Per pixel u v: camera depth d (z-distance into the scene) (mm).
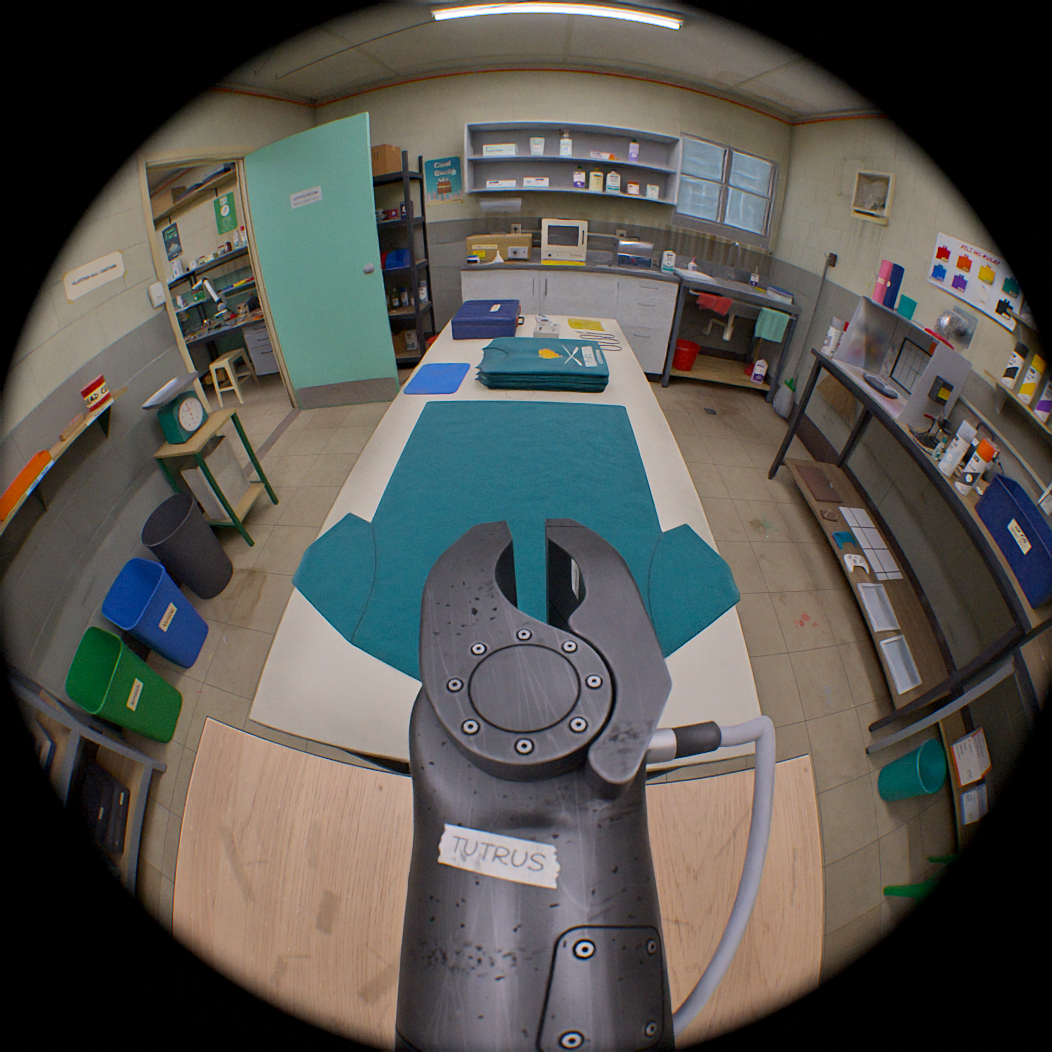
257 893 180
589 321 1408
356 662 458
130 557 1064
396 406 909
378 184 1988
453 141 1781
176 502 1256
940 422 807
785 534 1699
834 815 774
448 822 67
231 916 148
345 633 482
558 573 151
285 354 2165
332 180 1348
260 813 244
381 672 452
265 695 408
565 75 1338
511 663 93
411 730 88
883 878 511
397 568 562
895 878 485
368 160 1297
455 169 1965
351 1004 113
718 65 868
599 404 901
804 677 1176
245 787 260
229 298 2526
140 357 980
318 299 1912
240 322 2251
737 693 428
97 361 733
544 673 90
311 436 2265
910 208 753
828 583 1479
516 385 946
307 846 232
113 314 739
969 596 865
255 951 127
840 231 1384
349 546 590
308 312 1966
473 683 88
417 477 708
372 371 2340
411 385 985
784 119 1254
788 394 2343
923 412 906
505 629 103
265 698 405
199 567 1251
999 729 505
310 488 1901
